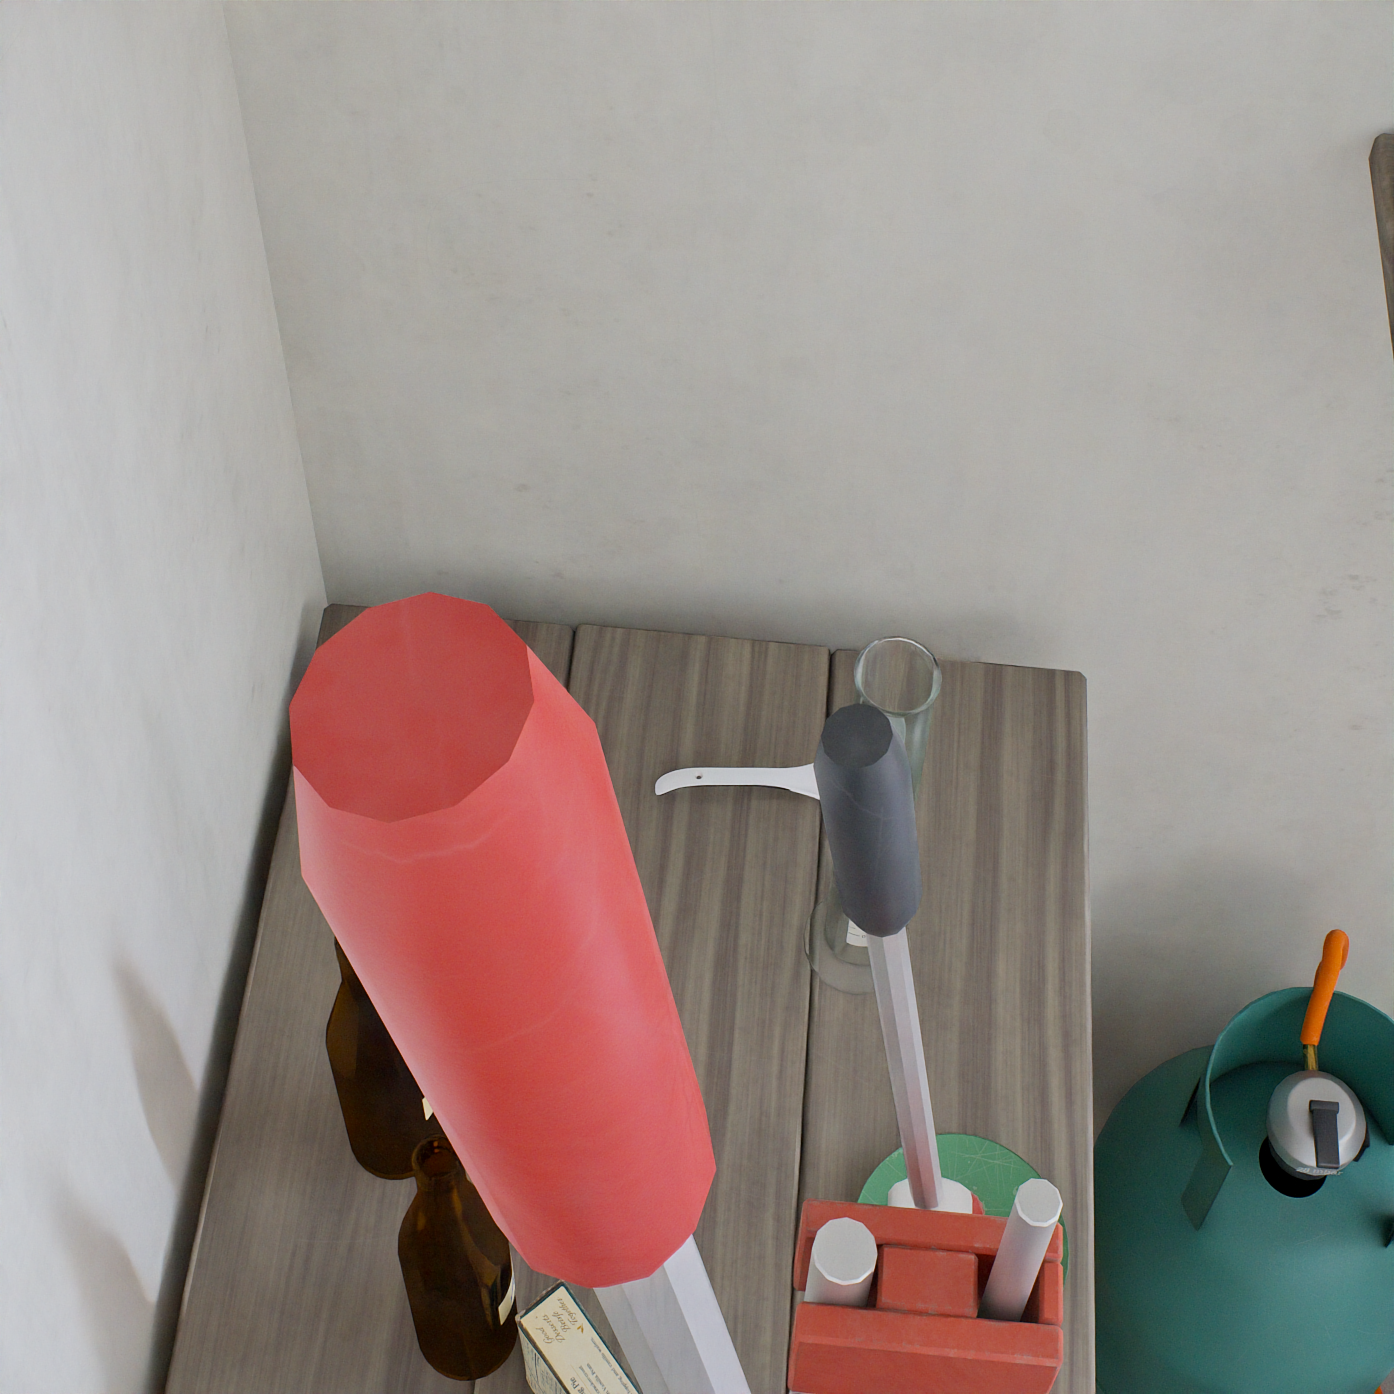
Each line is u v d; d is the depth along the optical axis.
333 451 1.527
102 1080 1.165
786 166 1.290
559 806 0.206
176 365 1.204
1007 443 1.456
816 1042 1.396
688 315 1.392
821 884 1.459
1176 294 1.338
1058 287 1.343
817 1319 0.868
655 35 1.225
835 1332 0.865
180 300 1.201
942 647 1.634
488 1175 0.252
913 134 1.262
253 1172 1.344
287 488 1.499
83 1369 1.166
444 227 1.353
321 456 1.532
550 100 1.268
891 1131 1.365
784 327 1.393
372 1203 1.335
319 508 1.577
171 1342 1.351
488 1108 0.234
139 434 1.145
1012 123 1.248
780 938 1.435
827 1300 0.873
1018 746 1.516
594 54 1.239
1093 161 1.264
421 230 1.357
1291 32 1.181
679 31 1.221
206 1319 1.295
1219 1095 1.779
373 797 0.199
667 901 1.448
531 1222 0.260
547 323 1.410
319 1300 1.302
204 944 1.365
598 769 0.214
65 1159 1.109
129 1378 1.259
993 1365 0.866
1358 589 1.536
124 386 1.112
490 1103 0.232
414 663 0.207
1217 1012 2.020
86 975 1.123
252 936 1.496
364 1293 1.305
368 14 1.231
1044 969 1.426
